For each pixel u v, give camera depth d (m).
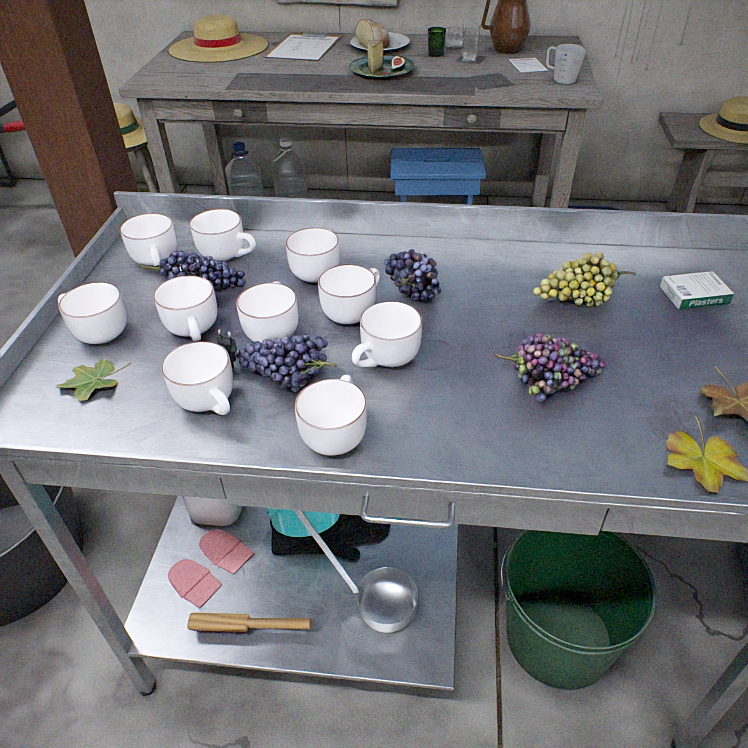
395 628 1.376
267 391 1.001
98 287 1.099
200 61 2.558
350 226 1.327
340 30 2.850
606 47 2.776
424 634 1.402
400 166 2.531
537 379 0.976
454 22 2.777
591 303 1.134
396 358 0.997
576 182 3.188
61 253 2.952
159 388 1.010
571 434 0.925
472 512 0.917
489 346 1.070
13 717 1.493
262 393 0.998
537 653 1.430
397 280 1.123
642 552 1.779
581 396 0.981
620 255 1.262
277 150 3.249
